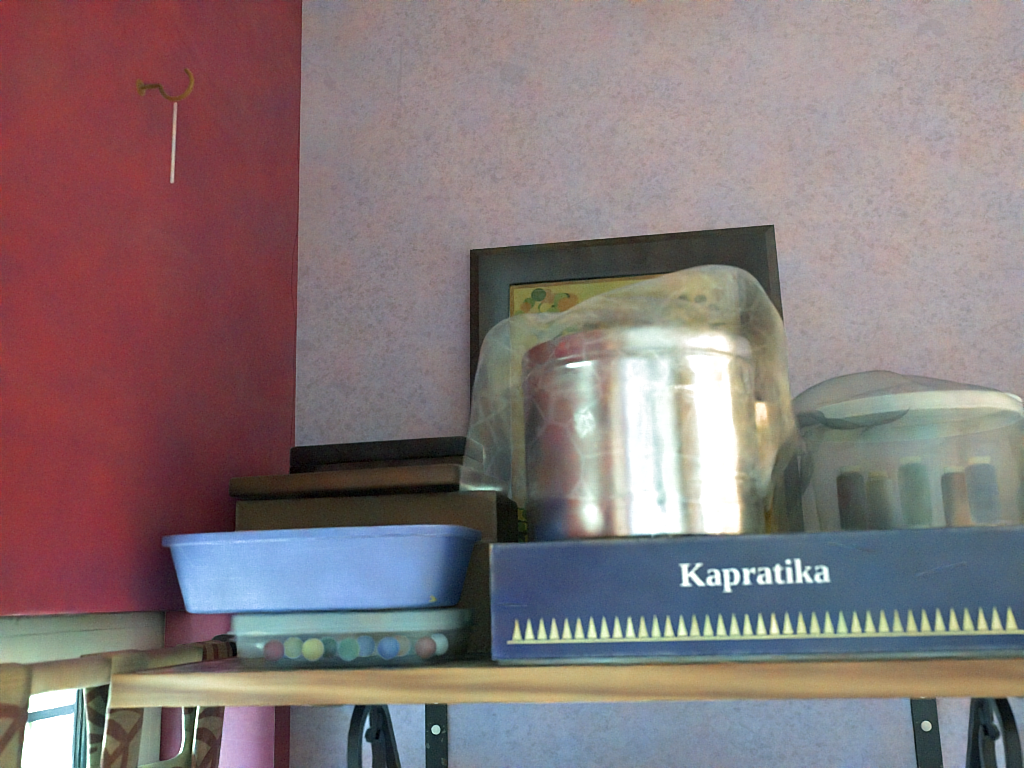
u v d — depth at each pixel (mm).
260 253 997
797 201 1021
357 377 1060
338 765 982
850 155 1021
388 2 1145
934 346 970
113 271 728
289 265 1073
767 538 642
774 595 634
